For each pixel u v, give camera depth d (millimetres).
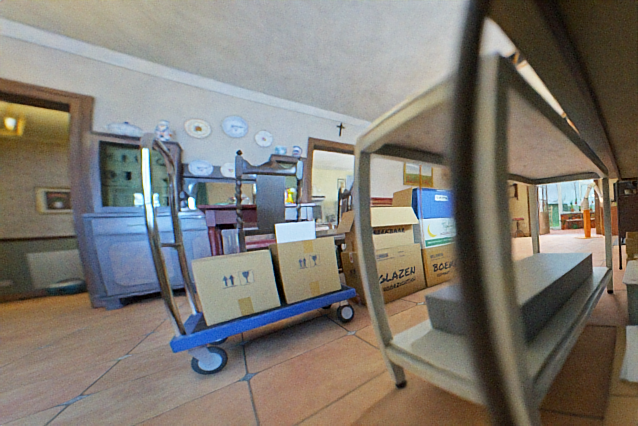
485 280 141
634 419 365
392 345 426
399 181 4021
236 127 916
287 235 572
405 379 457
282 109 1440
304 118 1815
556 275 713
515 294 302
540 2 179
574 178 1222
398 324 816
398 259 1184
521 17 231
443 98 280
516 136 578
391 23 1292
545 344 479
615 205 4844
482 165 266
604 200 1188
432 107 295
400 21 1319
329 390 332
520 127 519
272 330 481
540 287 591
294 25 720
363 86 2051
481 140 263
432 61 2127
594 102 474
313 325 635
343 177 4931
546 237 5271
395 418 330
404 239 1255
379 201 1782
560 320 604
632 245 1193
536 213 1322
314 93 1650
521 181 1158
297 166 717
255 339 381
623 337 706
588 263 1048
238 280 300
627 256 1258
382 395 389
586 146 731
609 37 287
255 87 961
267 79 990
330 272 705
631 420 363
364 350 566
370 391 388
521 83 318
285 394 248
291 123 1628
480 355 135
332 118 2301
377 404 353
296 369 346
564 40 253
